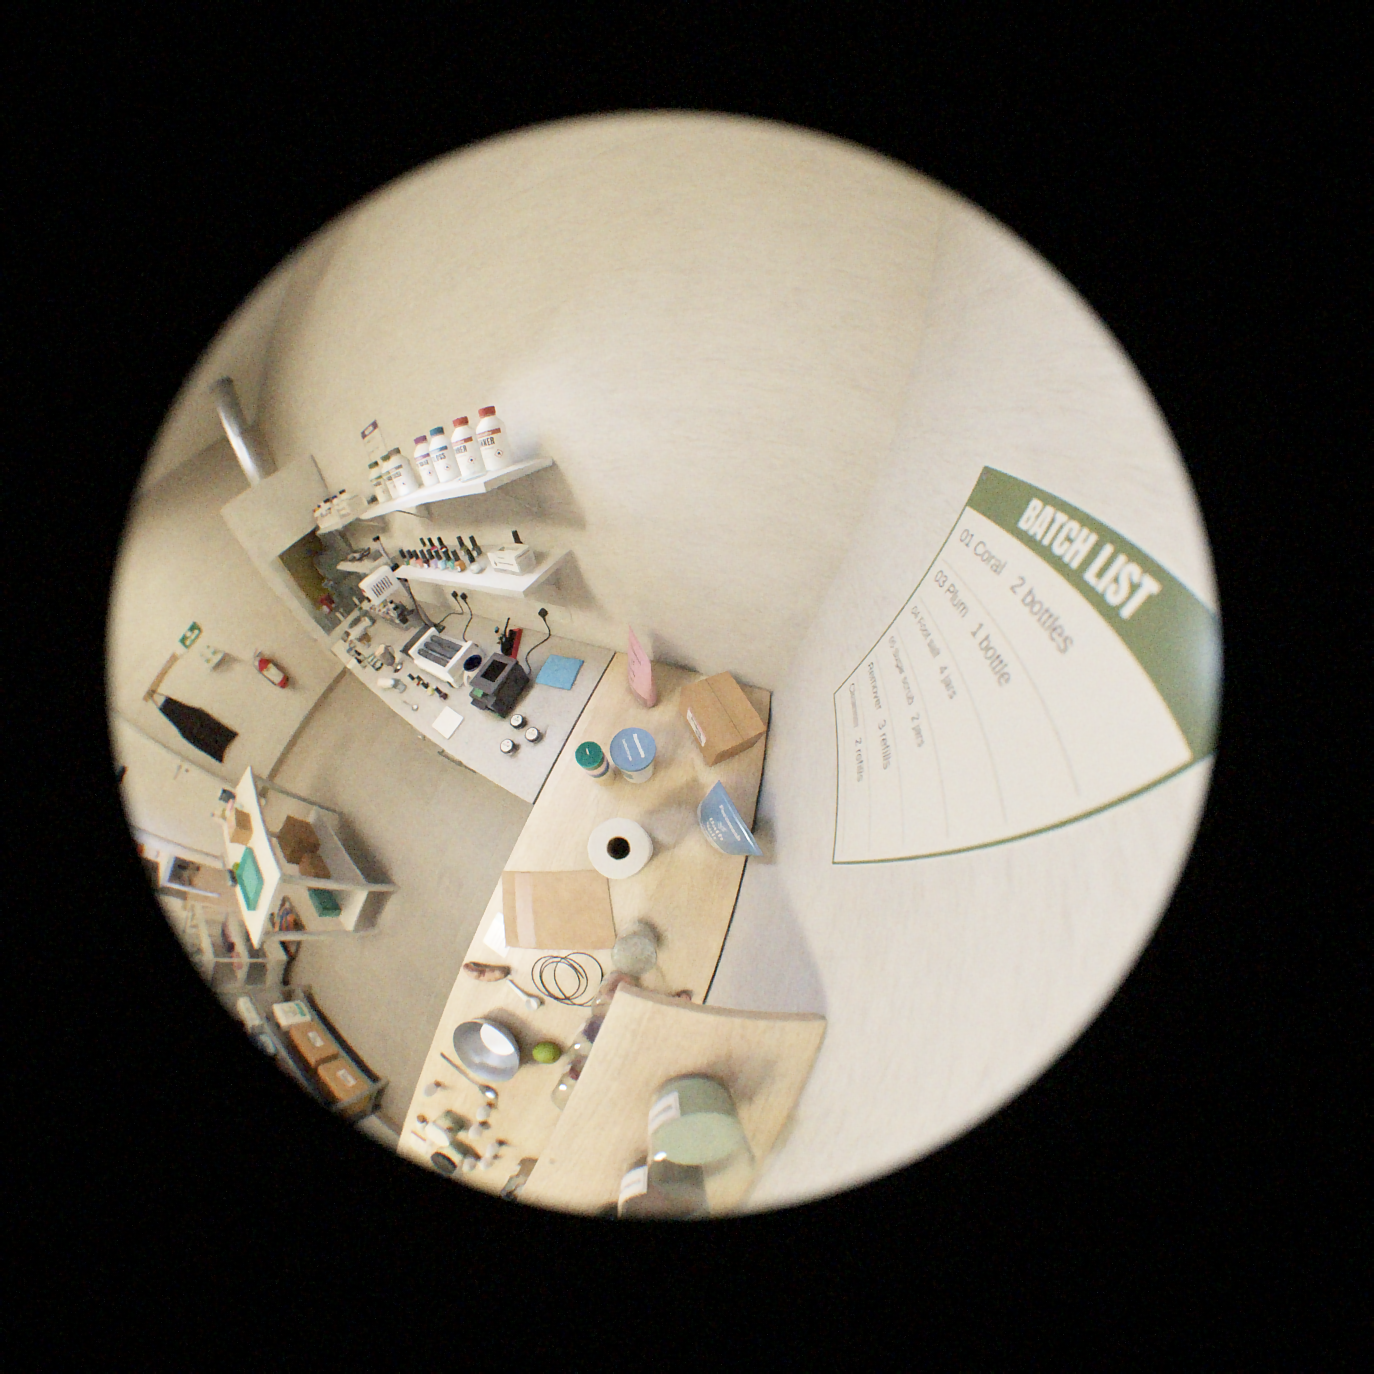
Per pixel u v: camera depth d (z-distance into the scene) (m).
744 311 0.201
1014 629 0.103
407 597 1.348
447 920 0.860
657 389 0.350
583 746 0.566
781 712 0.745
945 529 0.187
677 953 0.417
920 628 0.228
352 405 0.343
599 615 0.905
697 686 0.760
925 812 0.155
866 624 0.367
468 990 0.279
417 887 0.936
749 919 0.402
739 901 0.498
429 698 0.843
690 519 0.554
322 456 0.518
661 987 0.358
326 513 0.615
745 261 0.126
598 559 0.720
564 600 0.900
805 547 0.512
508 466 0.457
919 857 0.139
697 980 0.369
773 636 0.735
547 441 0.474
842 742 0.355
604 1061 0.083
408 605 1.258
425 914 0.842
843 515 0.426
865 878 0.192
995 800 0.091
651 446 0.446
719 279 0.162
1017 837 0.063
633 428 0.422
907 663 0.244
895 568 0.294
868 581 0.376
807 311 0.171
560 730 0.798
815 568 0.539
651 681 0.726
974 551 0.145
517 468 0.423
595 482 0.539
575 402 0.393
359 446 0.493
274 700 1.074
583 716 0.833
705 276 0.162
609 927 0.452
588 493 0.566
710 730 0.672
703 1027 0.112
